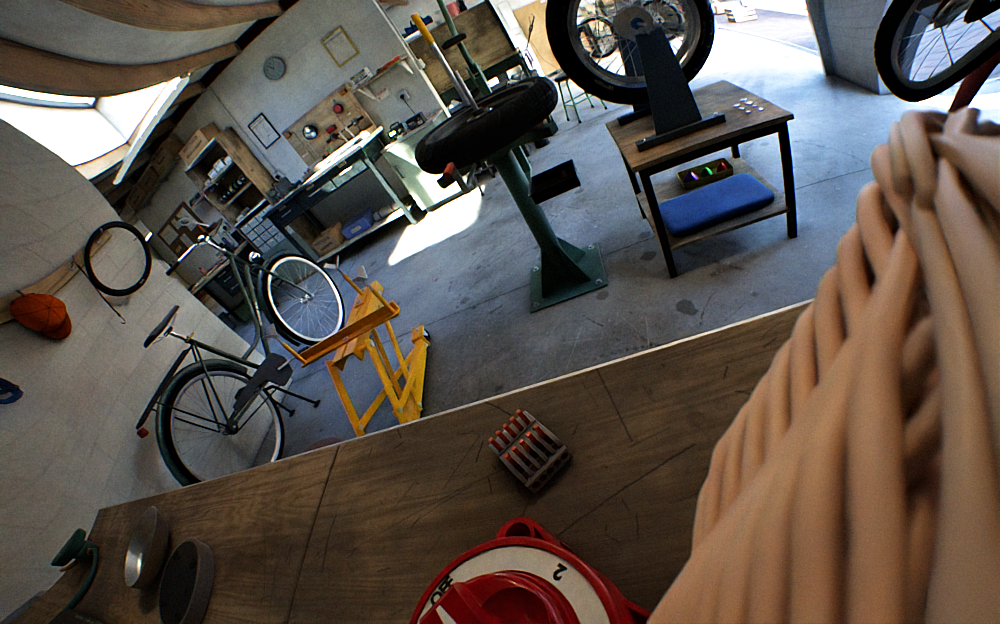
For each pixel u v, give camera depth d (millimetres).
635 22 1036
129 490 1446
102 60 1492
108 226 1479
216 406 2090
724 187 1510
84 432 1270
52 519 1030
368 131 3187
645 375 208
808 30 3216
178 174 3511
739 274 1415
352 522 237
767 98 2276
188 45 1886
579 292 1771
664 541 151
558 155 3117
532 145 3637
